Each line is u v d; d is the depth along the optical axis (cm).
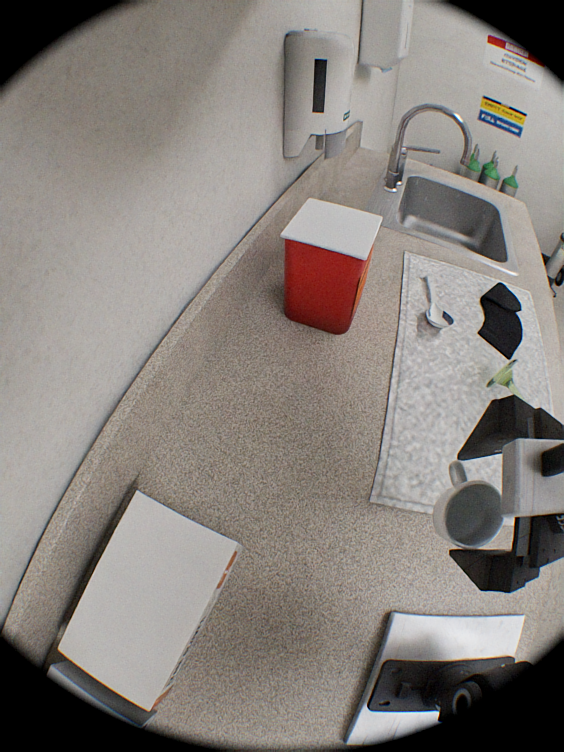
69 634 23.6
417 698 22.7
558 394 48.5
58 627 27.5
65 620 28.9
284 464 43.3
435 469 42.1
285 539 37.9
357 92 89.5
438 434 44.9
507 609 30.0
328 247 42.0
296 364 51.9
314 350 53.3
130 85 21.8
